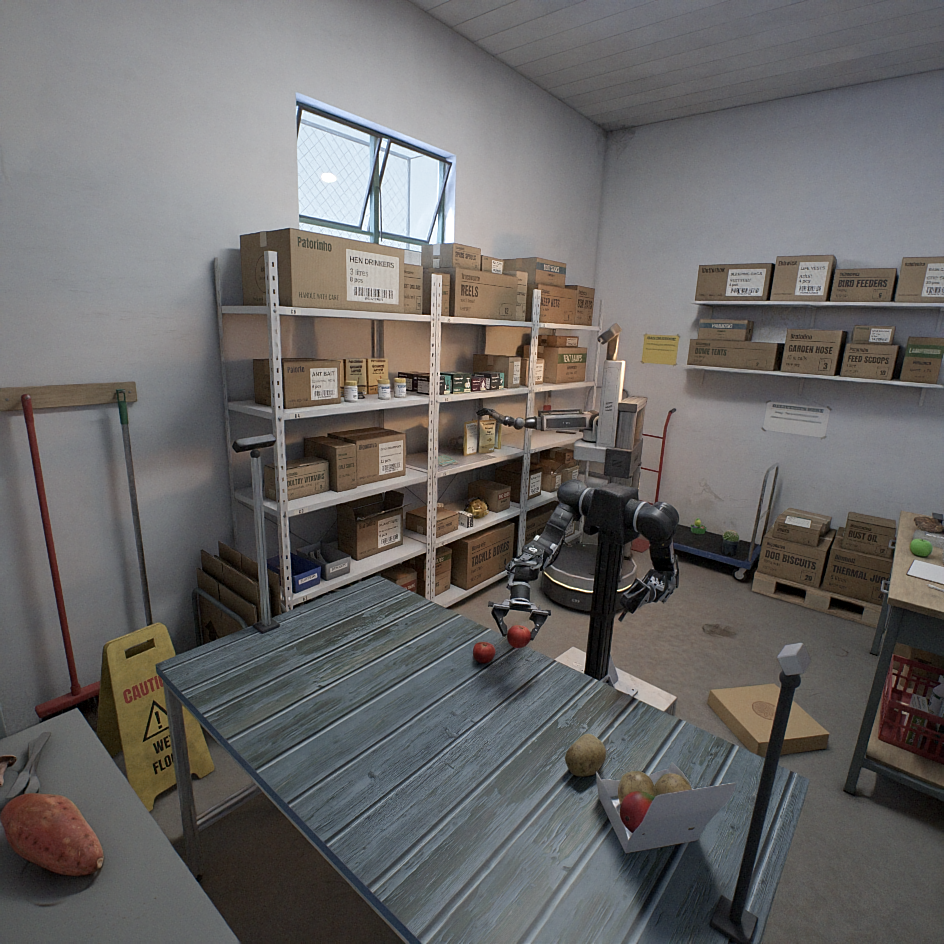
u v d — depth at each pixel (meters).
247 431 2.572
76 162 1.877
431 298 2.717
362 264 2.383
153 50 1.986
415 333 3.291
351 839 1.003
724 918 0.873
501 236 3.742
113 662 1.866
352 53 2.616
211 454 2.457
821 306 3.710
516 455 3.583
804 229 3.784
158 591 2.384
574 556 3.676
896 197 3.433
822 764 2.253
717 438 4.403
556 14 2.869
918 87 3.271
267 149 2.390
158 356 2.208
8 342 1.828
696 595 3.728
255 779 1.158
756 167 3.906
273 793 1.108
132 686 1.905
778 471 4.047
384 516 2.921
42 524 2.002
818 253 3.756
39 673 2.080
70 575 2.105
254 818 1.908
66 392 1.971
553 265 3.620
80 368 2.006
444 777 1.155
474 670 1.528
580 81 3.642
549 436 4.184
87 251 1.954
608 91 3.774
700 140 4.111
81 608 2.156
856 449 3.806
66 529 2.066
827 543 3.641
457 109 3.211
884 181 3.458
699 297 4.049
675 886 0.937
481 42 3.191
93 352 2.029
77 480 2.066
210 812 1.685
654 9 2.779
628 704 1.410
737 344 3.944
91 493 2.111
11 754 1.012
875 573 3.349
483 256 3.118
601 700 1.422
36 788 0.924
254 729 1.268
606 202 4.662
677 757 1.234
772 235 3.916
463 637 1.691
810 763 2.257
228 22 2.164
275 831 1.862
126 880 0.794
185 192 2.168
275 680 1.447
